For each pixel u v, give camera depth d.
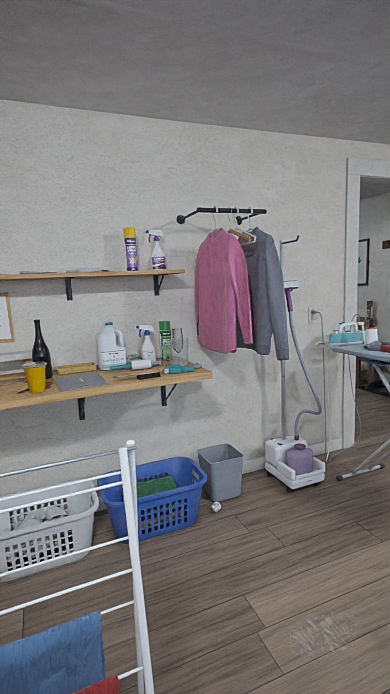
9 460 2.165
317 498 2.412
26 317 2.097
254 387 2.711
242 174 2.457
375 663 1.382
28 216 2.034
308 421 2.937
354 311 2.935
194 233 2.390
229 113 2.193
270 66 1.743
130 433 2.411
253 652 1.440
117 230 2.214
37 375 1.695
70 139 2.060
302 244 2.698
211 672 1.376
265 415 2.780
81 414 2.273
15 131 1.962
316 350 2.873
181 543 2.055
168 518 2.168
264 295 2.065
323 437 3.015
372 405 4.091
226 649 1.457
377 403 4.147
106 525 2.245
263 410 2.767
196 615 1.609
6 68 1.665
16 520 2.114
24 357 1.996
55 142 2.036
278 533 2.098
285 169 2.567
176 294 2.400
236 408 2.679
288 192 2.600
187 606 1.656
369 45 1.632
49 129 2.017
